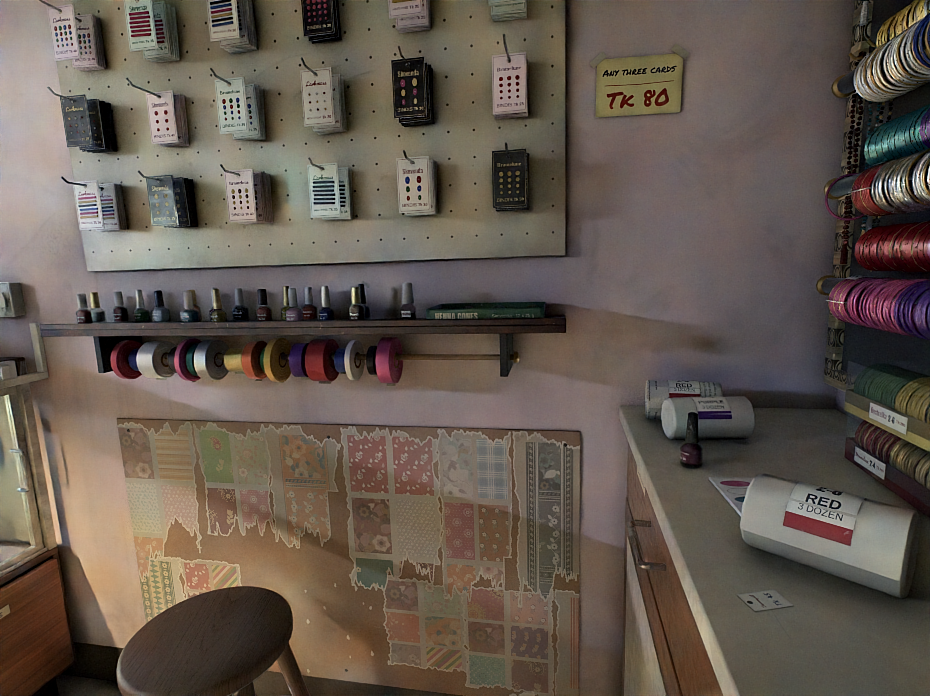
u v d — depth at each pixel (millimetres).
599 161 979
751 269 961
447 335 1089
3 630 1198
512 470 1107
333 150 1053
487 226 1021
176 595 1332
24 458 1240
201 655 904
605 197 987
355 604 1236
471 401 1104
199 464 1253
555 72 953
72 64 1099
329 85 965
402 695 1259
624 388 1040
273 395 1189
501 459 1108
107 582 1373
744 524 493
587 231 1003
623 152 968
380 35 999
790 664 367
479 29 965
